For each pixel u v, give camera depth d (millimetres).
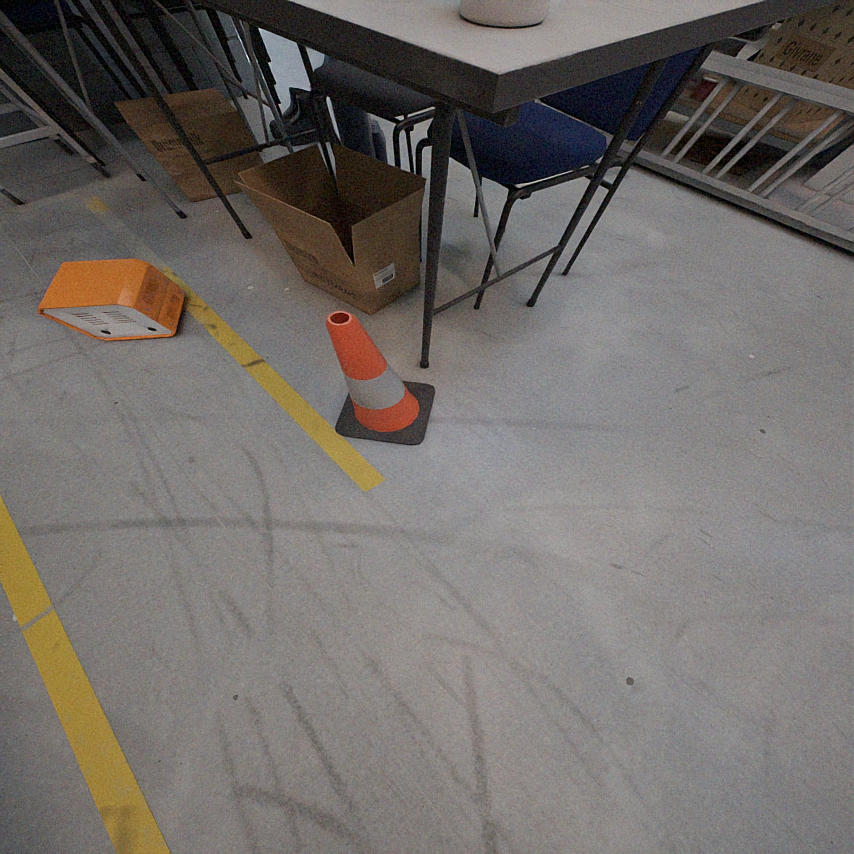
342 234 1051
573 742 567
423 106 785
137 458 787
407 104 756
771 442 847
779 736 577
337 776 541
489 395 894
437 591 670
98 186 1311
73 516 722
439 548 709
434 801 530
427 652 622
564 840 514
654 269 1155
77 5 1014
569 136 663
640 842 514
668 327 1027
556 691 599
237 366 919
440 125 318
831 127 1219
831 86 1023
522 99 219
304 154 790
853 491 791
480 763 552
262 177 762
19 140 1125
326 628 636
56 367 904
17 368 899
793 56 1129
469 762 553
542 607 662
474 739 566
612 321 1033
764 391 922
